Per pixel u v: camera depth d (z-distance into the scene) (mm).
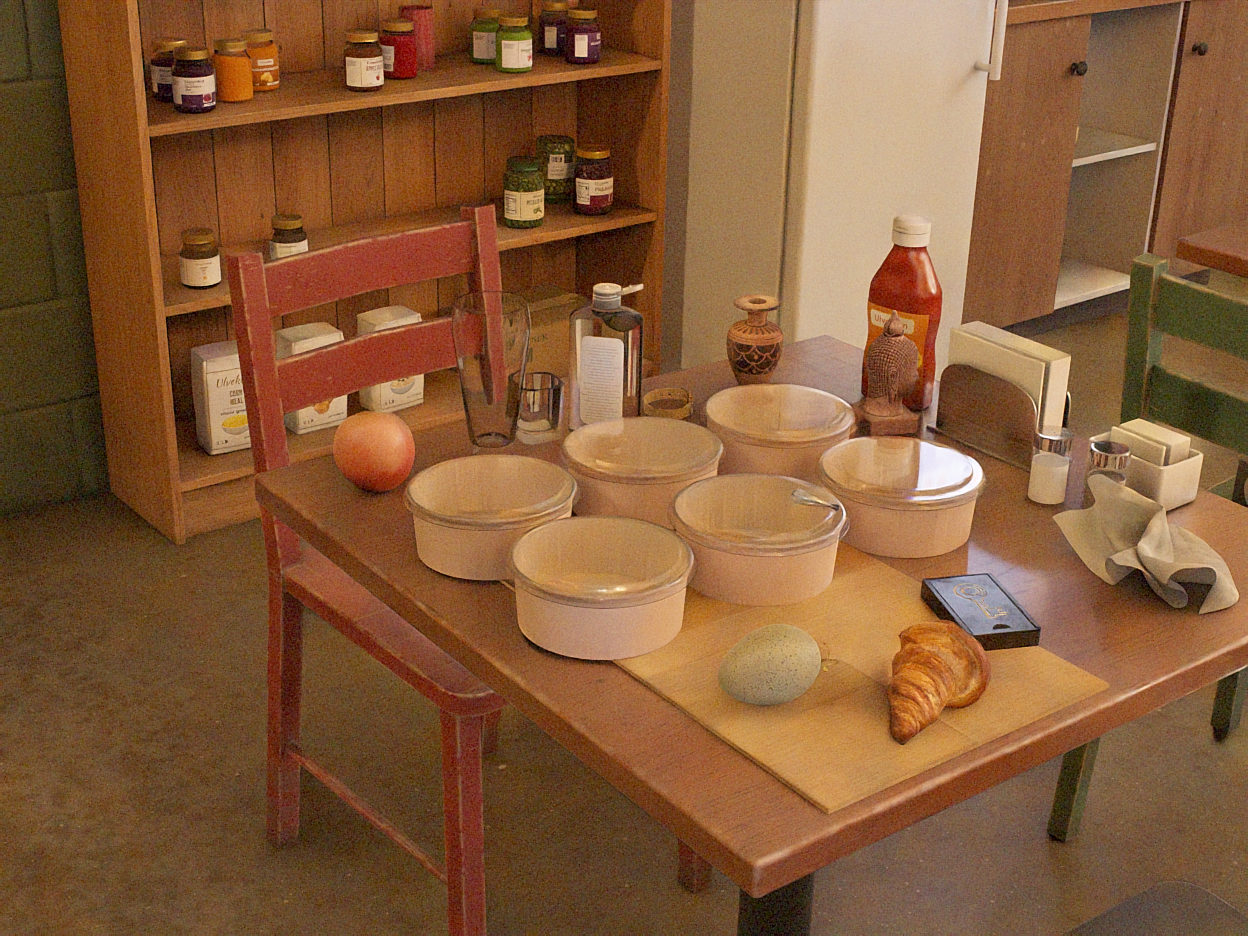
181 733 2628
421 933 2214
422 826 2424
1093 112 4497
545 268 3907
